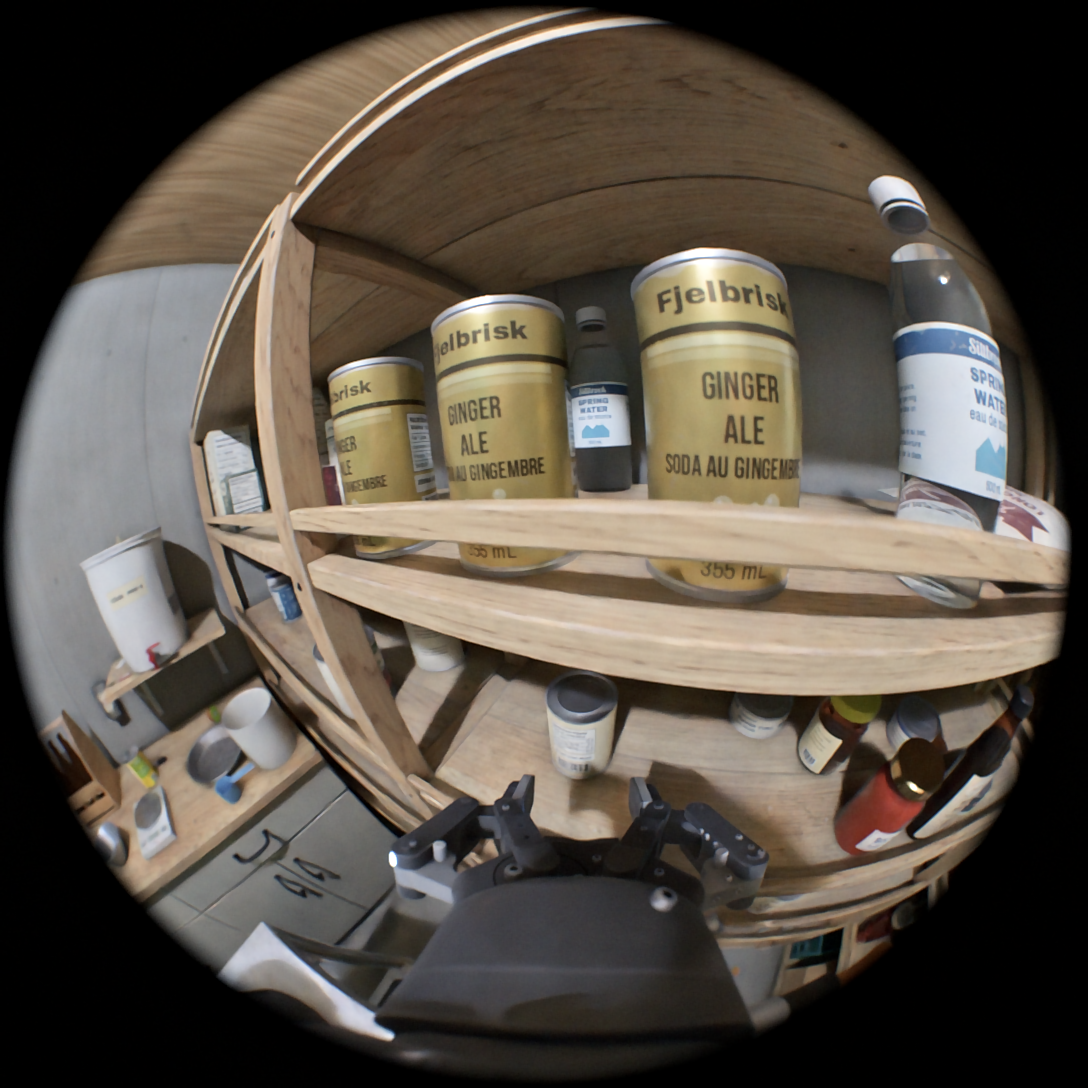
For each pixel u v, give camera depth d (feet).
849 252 0.353
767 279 0.193
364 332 1.216
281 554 0.721
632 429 1.165
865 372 0.624
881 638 0.185
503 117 0.207
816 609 0.266
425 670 1.676
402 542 0.598
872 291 0.448
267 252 0.362
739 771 0.845
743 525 0.207
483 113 0.189
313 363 1.379
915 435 0.190
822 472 0.857
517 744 1.167
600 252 0.803
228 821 0.864
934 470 0.165
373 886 1.869
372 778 1.770
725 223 0.505
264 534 1.107
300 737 1.843
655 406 0.331
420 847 0.241
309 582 0.624
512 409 0.383
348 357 1.484
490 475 0.411
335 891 1.429
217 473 1.516
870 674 0.179
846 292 0.528
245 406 1.579
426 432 0.617
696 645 0.266
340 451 0.537
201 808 0.819
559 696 0.984
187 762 1.064
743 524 0.207
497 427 0.389
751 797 0.717
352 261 0.570
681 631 0.285
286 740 1.639
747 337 0.223
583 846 0.272
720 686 0.266
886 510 0.597
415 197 0.427
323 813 1.685
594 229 0.660
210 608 2.062
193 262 0.919
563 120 0.221
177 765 1.026
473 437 0.399
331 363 1.485
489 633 0.383
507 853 0.258
